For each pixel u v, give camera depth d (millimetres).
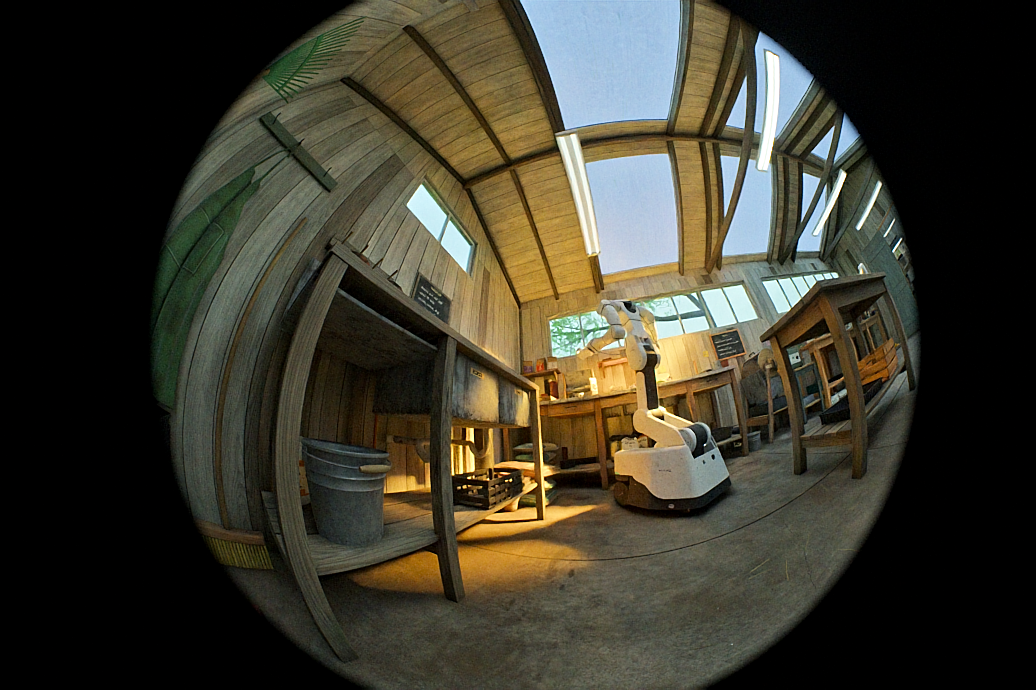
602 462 1625
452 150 1569
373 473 325
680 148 1516
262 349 364
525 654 119
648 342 1449
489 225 2528
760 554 179
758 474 713
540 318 3110
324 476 249
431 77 670
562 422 2459
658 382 1853
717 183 1664
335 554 160
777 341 703
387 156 960
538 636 180
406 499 642
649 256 2636
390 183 1034
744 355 1929
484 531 851
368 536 260
